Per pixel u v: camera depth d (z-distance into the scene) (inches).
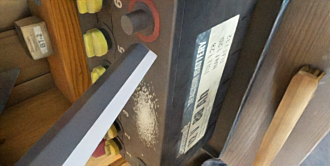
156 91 9.66
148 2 7.50
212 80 12.35
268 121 14.46
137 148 14.20
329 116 11.61
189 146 15.45
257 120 15.07
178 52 8.22
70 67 20.62
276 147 13.01
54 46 19.76
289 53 11.69
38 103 24.26
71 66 20.65
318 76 10.58
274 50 12.19
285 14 11.03
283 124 11.97
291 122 11.64
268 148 13.40
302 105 10.85
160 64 8.61
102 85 2.03
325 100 11.41
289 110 11.37
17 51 21.68
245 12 11.05
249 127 15.84
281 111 11.76
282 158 14.93
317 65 10.98
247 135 16.31
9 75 21.27
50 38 19.59
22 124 22.02
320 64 10.86
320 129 12.24
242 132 16.54
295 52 11.45
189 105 11.71
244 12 10.97
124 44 9.89
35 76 24.52
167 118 10.36
